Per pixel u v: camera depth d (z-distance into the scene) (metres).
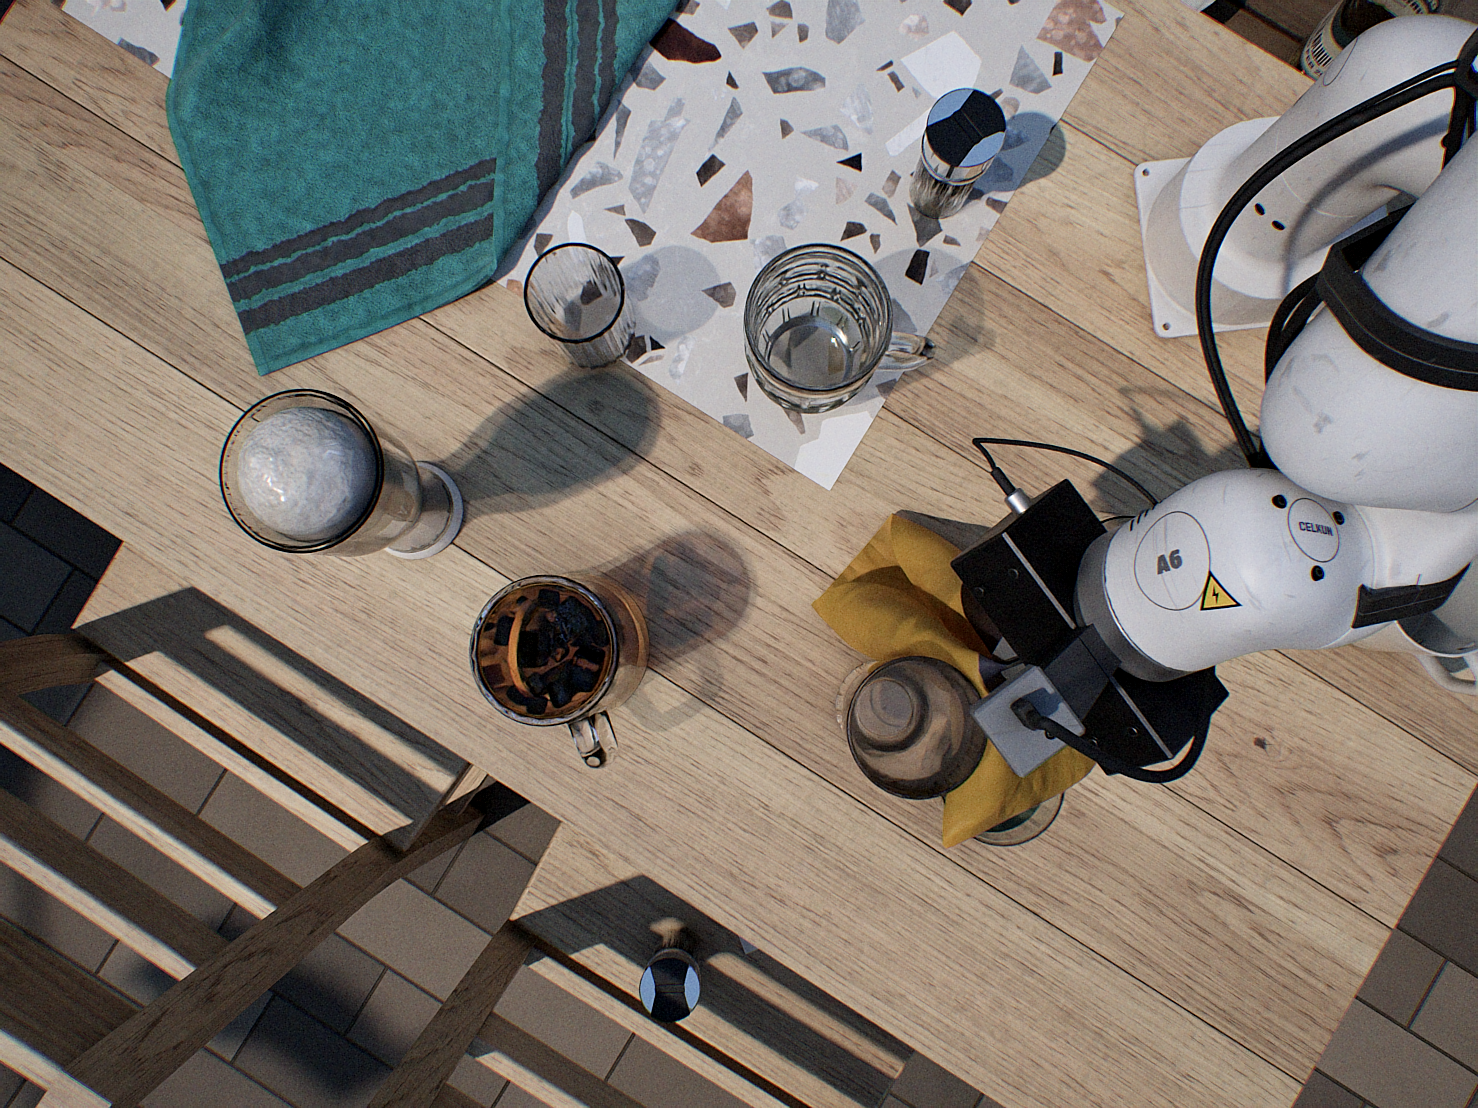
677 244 0.885
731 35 0.894
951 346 0.881
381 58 0.889
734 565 0.872
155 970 1.561
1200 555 0.509
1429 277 0.417
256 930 0.891
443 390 0.879
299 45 0.886
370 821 1.127
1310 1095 1.552
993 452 0.876
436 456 0.876
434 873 1.568
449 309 0.883
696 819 0.861
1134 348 0.881
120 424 0.878
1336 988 0.854
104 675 1.158
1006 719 0.531
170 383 0.879
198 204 0.883
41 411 0.878
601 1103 0.955
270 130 0.886
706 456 0.876
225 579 0.871
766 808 0.861
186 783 1.575
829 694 0.866
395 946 1.563
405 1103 0.810
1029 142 0.889
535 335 0.882
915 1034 0.852
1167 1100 0.849
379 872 1.074
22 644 1.067
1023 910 0.857
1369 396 0.438
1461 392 0.423
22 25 0.895
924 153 0.800
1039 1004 0.853
